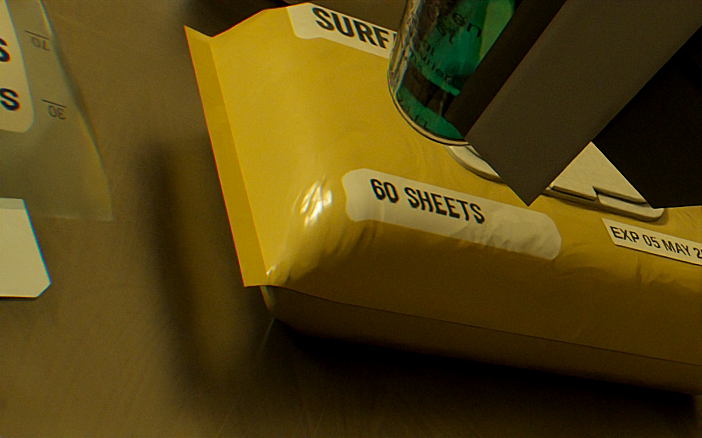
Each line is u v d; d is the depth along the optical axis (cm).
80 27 39.9
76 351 30.7
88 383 30.2
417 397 36.7
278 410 33.2
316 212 33.4
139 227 35.0
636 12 5.6
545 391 40.5
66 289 31.9
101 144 36.6
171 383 31.7
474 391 38.4
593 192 40.4
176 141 38.7
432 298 35.6
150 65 40.7
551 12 6.0
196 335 33.4
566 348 39.3
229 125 36.9
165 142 38.3
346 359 36.1
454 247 35.4
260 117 36.3
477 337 37.4
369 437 34.4
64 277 32.1
